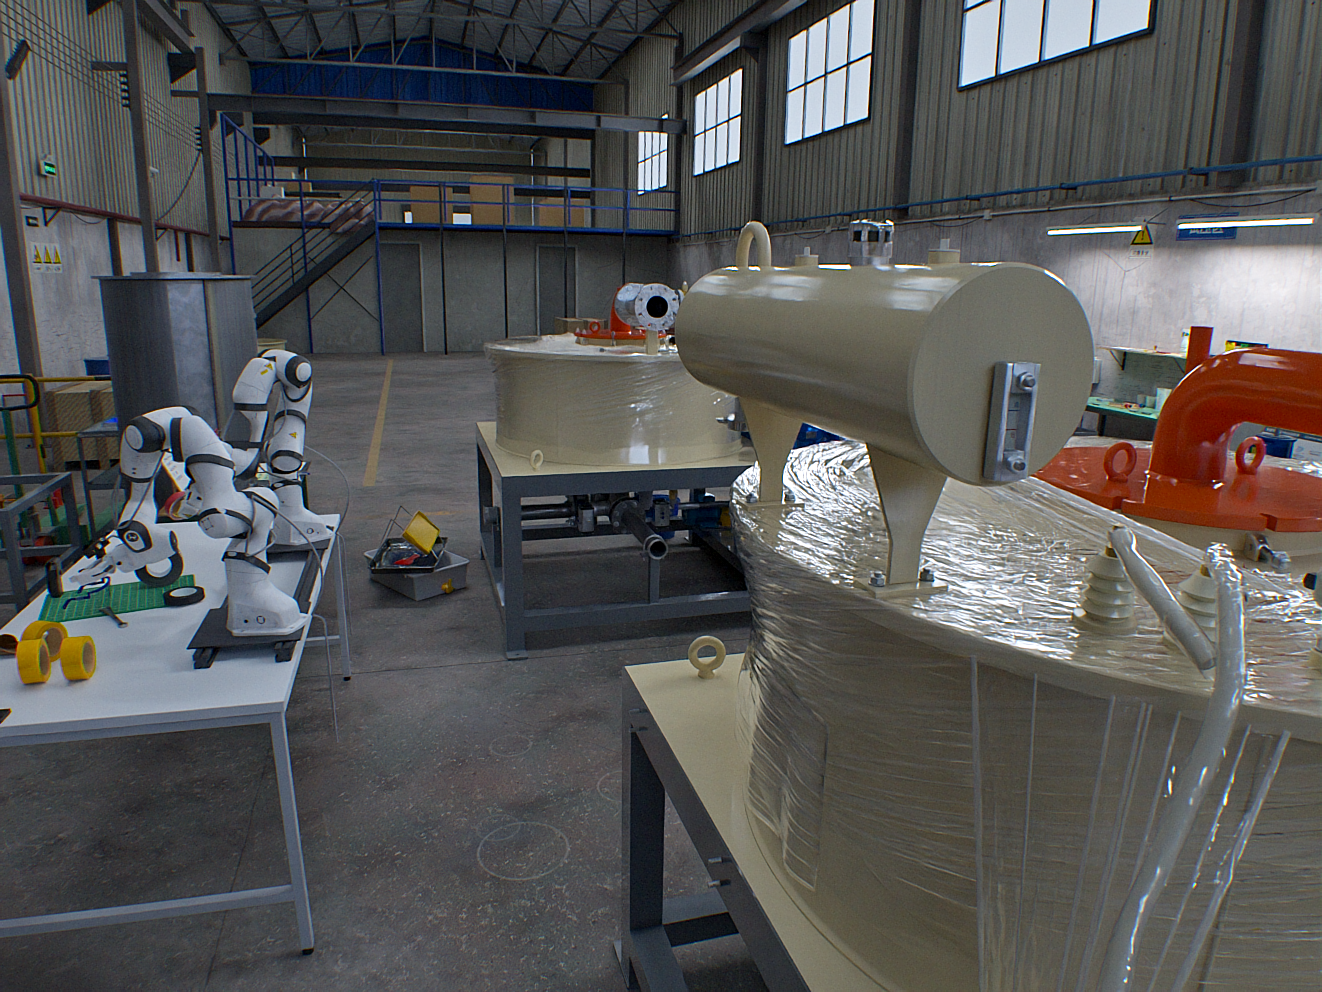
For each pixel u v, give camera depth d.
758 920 1.269
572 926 2.431
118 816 2.843
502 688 3.864
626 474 4.163
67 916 2.086
